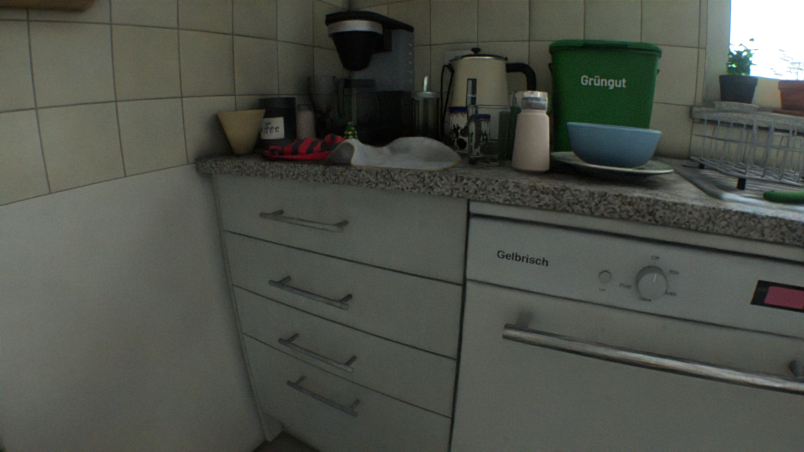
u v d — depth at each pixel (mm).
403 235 601
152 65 634
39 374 498
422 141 646
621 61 634
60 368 535
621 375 471
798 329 330
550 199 437
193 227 792
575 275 468
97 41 526
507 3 921
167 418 756
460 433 648
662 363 385
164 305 742
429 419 691
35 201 482
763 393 370
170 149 710
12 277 457
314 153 641
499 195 468
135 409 680
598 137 473
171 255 748
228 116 736
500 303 538
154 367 724
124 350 658
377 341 696
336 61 1147
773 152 691
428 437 708
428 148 641
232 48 798
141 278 686
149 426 712
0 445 399
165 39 645
